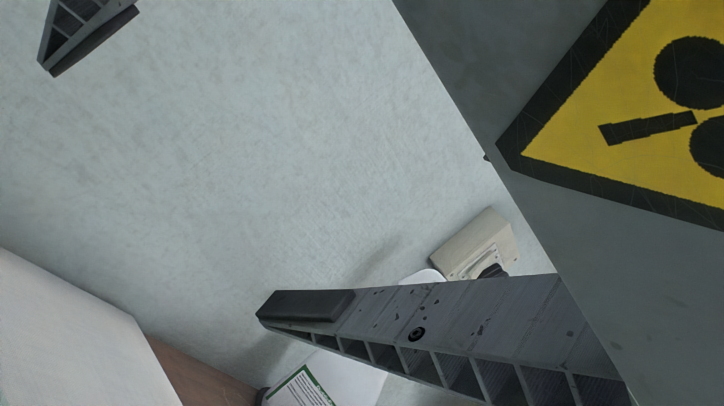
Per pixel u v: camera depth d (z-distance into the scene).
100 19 0.119
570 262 0.054
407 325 0.136
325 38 0.490
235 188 0.539
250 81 0.476
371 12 0.499
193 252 0.560
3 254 0.422
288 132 0.532
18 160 0.412
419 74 0.578
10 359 0.339
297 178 0.575
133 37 0.402
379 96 0.567
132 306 0.560
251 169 0.535
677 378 0.057
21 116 0.394
